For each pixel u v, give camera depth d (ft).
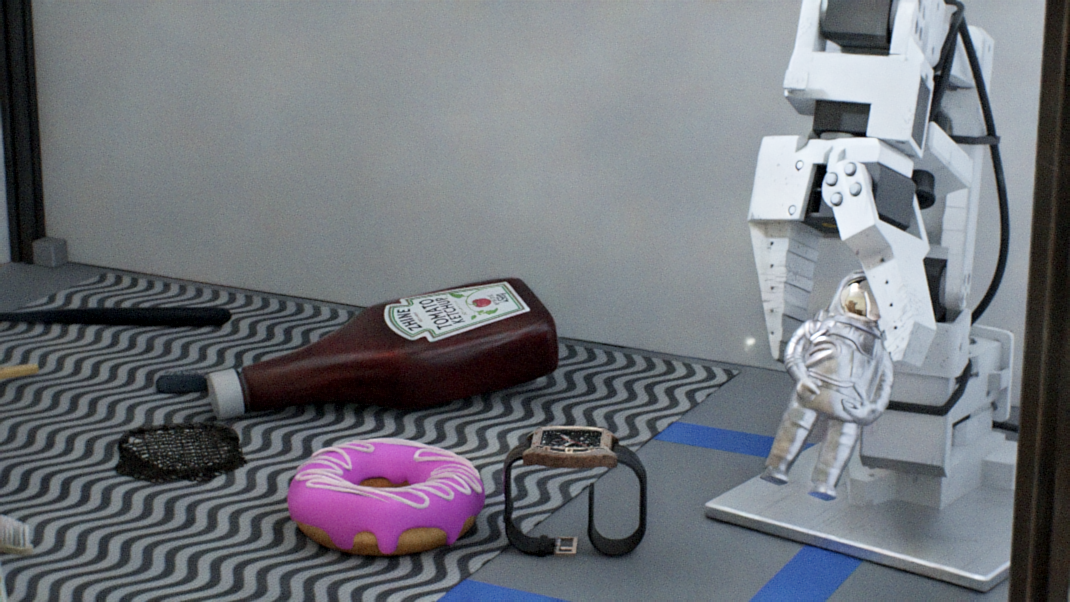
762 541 4.083
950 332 3.961
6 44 5.598
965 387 4.044
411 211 5.274
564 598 3.853
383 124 5.248
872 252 3.318
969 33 3.666
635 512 4.209
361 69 5.236
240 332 5.203
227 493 4.284
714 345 5.018
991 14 4.560
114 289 5.519
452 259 5.258
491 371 4.681
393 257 5.327
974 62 3.739
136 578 3.919
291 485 4.088
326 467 4.099
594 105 4.998
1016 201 4.635
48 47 5.614
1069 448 2.506
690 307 5.020
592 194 5.056
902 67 3.394
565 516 4.191
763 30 4.782
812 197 3.407
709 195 4.932
